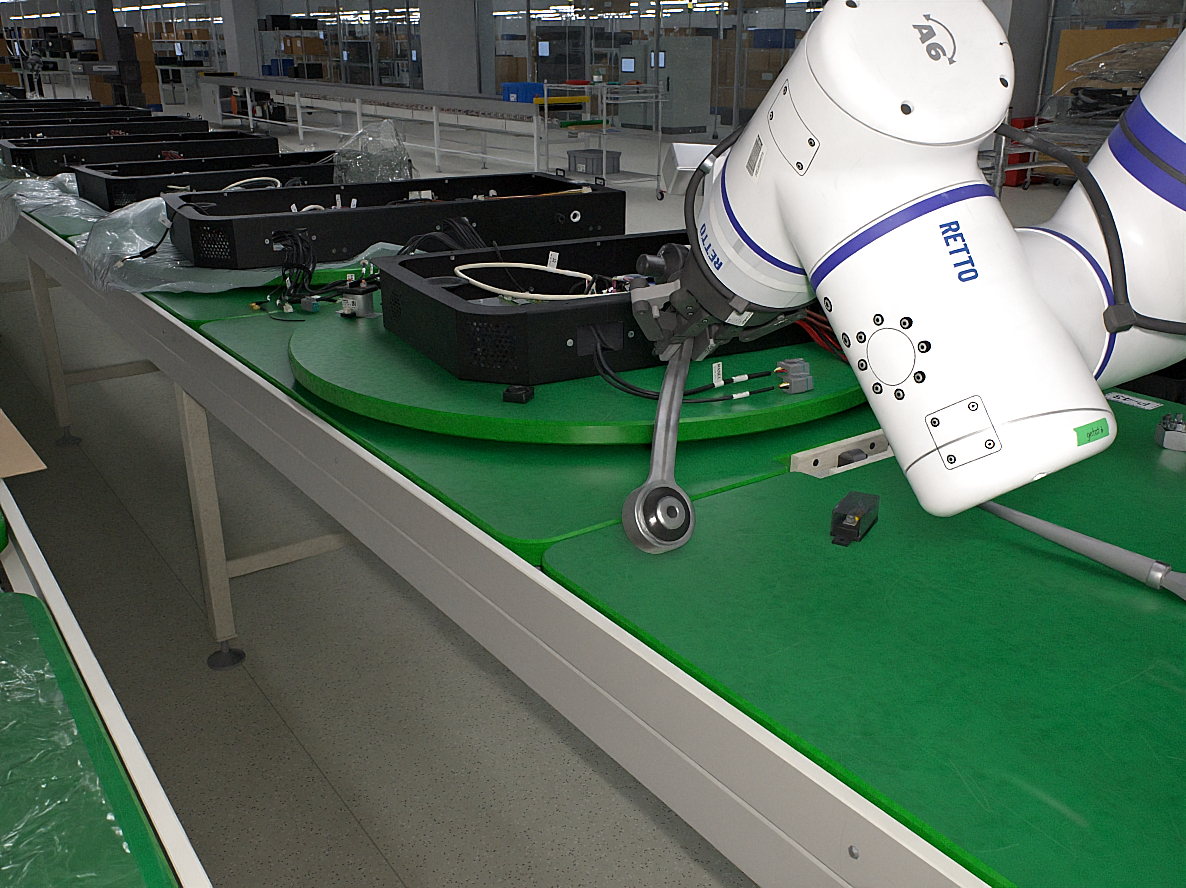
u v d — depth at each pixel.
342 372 1.468
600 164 9.155
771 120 0.550
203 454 2.165
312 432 1.434
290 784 1.965
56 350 3.513
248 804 1.914
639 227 7.831
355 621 2.514
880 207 0.519
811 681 0.832
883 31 0.495
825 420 1.404
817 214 0.539
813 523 1.104
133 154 4.045
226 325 1.883
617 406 1.328
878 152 0.503
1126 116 0.571
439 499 1.184
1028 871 0.643
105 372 3.628
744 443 1.324
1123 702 0.806
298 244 2.109
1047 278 0.525
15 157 3.895
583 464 1.260
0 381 4.300
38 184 3.325
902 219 0.514
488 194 2.791
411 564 1.244
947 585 0.978
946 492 0.515
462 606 1.150
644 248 1.943
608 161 9.199
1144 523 1.103
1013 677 0.837
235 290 2.148
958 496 0.511
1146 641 0.888
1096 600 0.952
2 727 0.782
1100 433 0.498
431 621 2.512
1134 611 0.934
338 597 2.623
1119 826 0.680
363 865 1.772
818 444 1.321
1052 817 0.688
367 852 1.800
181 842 0.677
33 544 1.078
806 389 1.381
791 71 0.529
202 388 1.857
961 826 0.680
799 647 0.879
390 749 2.059
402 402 1.345
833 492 1.180
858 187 0.522
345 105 12.792
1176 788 0.715
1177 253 0.556
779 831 0.777
